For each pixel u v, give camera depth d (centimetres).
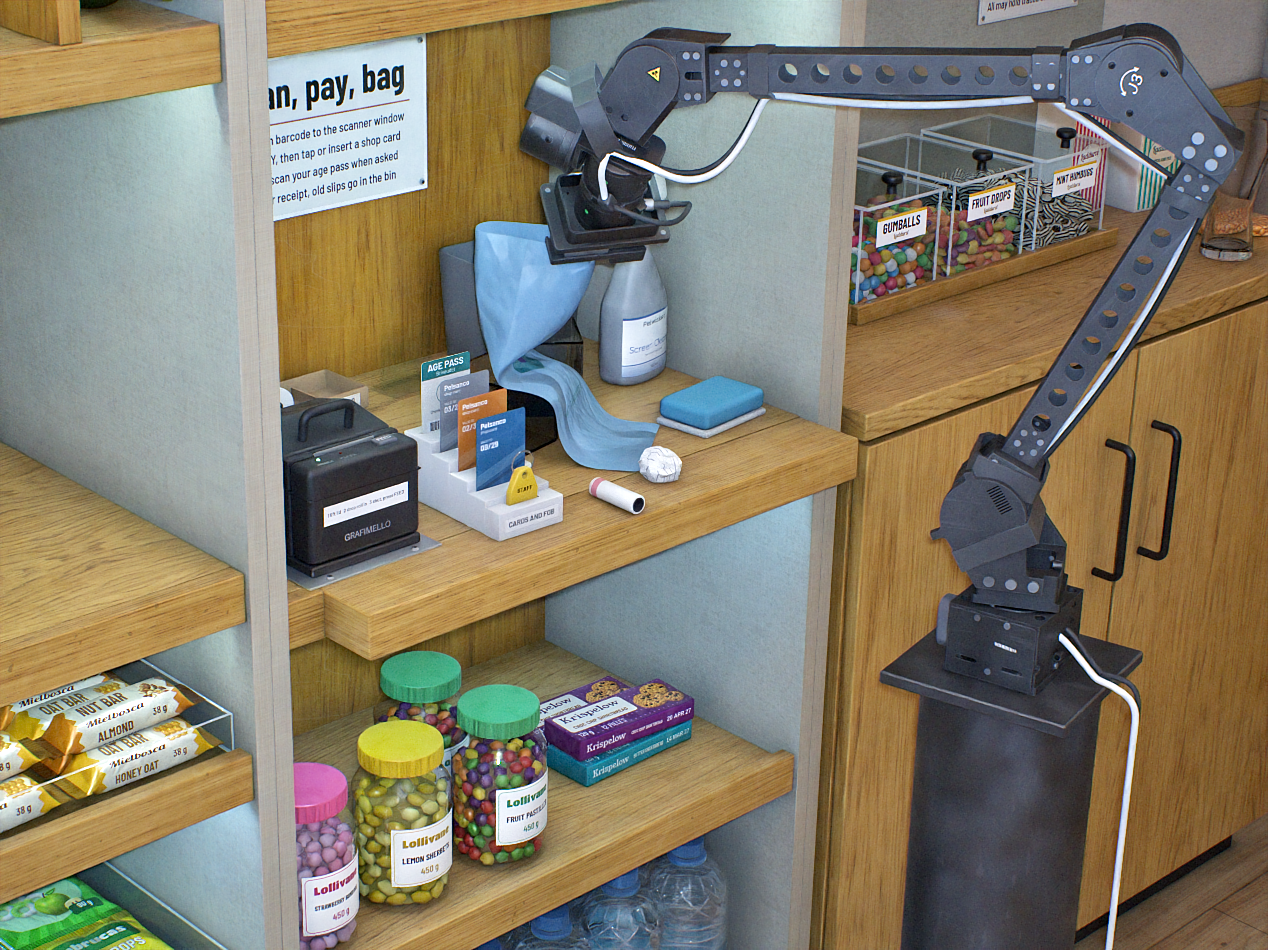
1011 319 261.3
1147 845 300.7
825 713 248.2
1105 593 275.0
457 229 243.7
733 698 250.0
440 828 216.4
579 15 240.7
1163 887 320.3
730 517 216.4
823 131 220.3
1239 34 341.5
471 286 236.9
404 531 199.1
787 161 224.7
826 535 236.9
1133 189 301.7
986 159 269.1
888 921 262.8
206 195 176.2
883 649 246.5
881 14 280.9
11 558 187.3
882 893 260.3
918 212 261.9
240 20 169.6
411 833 214.5
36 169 193.7
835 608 243.1
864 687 246.1
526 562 199.0
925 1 286.0
